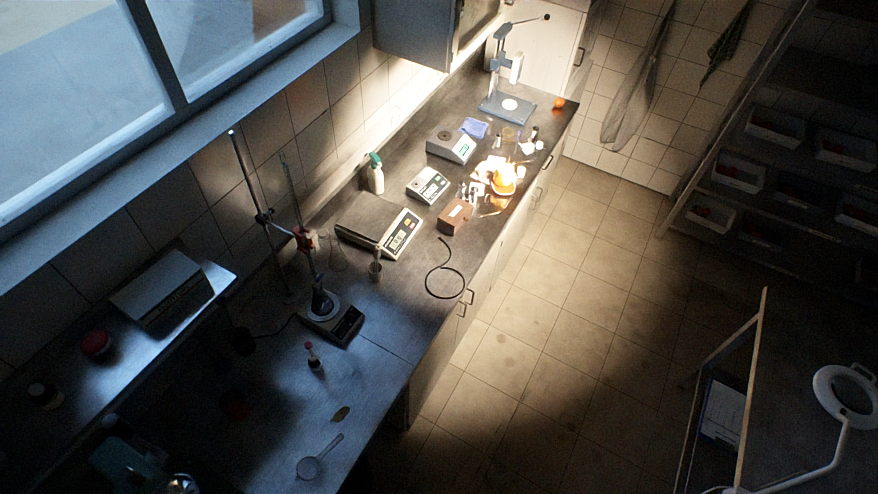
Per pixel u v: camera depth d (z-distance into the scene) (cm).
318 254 199.0
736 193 286.7
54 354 117.9
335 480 146.2
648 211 345.6
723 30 267.7
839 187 292.8
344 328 173.8
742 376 269.1
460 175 232.0
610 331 283.3
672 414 253.9
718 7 261.6
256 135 151.5
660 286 305.0
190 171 134.1
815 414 165.4
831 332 186.1
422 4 164.9
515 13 260.6
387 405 161.2
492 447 239.7
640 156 346.5
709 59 281.1
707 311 294.8
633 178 361.9
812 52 252.6
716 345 280.5
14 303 105.8
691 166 327.8
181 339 154.4
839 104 224.5
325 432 154.9
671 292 302.5
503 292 297.2
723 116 295.1
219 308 170.2
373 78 199.0
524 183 230.4
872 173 248.7
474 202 220.0
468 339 276.2
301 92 162.1
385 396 163.0
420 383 207.5
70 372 117.2
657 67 298.9
